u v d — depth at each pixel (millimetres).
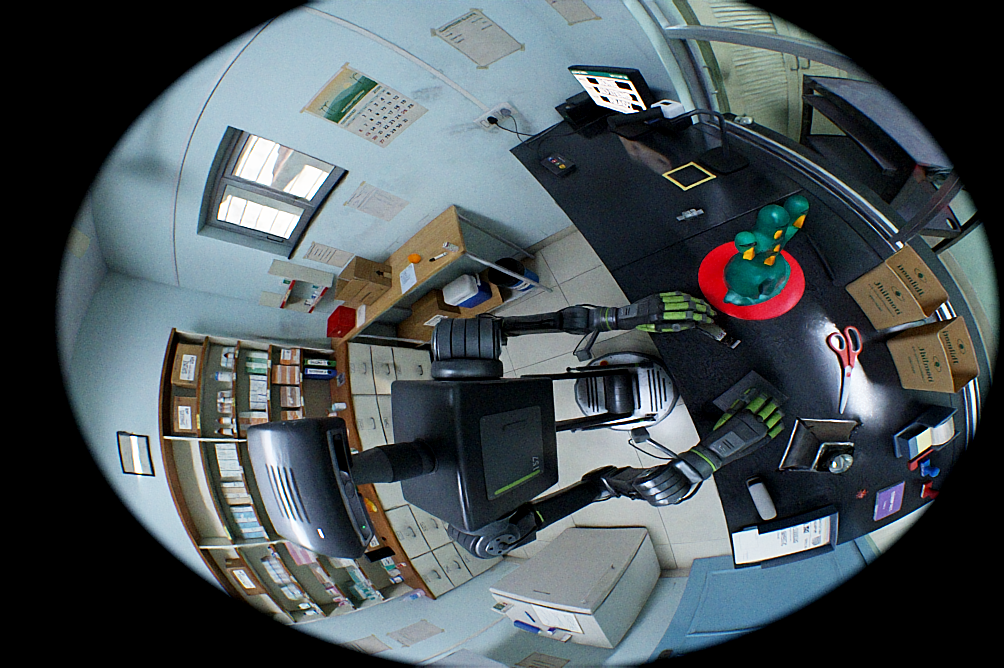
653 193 588
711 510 868
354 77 436
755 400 292
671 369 485
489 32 363
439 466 280
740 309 421
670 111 310
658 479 255
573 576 627
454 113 763
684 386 461
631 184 631
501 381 359
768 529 218
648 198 594
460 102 711
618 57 389
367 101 576
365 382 1661
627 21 179
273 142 632
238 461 775
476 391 321
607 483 415
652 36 213
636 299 564
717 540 741
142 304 678
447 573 934
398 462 246
